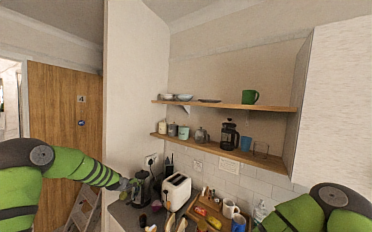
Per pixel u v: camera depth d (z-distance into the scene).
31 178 0.235
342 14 0.616
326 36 0.453
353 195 0.264
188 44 1.138
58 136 1.436
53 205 1.463
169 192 0.860
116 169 0.917
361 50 0.409
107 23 0.771
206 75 1.045
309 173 0.490
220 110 0.986
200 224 0.696
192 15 1.046
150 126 1.157
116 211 0.847
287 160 0.618
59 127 1.435
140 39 0.972
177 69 1.220
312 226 0.278
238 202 0.922
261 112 0.827
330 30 0.447
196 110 1.112
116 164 0.913
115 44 0.819
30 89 1.232
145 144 1.128
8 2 1.053
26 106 1.310
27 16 1.224
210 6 0.944
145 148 1.133
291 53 0.731
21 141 0.248
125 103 0.922
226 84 0.953
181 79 1.196
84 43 1.662
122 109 0.907
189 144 0.903
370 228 0.226
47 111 1.343
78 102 1.553
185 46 1.158
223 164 0.974
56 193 1.474
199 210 0.869
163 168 1.366
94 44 1.728
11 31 1.197
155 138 1.229
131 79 0.943
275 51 0.773
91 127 1.697
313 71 0.475
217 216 0.852
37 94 1.273
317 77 0.469
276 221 0.317
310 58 0.479
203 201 0.958
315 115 0.476
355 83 0.419
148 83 1.084
